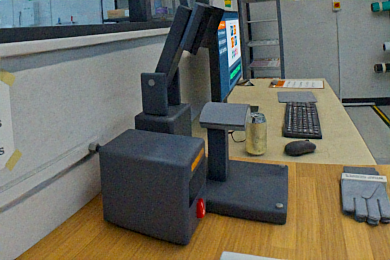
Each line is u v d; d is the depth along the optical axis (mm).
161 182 433
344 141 796
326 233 374
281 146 861
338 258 312
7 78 450
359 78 2890
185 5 635
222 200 498
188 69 1240
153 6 4461
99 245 444
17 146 455
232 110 555
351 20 2964
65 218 527
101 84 674
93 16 5111
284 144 872
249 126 839
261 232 421
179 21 620
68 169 551
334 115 1036
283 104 1296
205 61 1501
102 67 684
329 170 566
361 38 2894
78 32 651
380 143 1912
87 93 627
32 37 534
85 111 615
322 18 3158
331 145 792
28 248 441
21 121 468
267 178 548
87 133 613
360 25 2903
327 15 3125
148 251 420
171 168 424
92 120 633
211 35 661
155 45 957
